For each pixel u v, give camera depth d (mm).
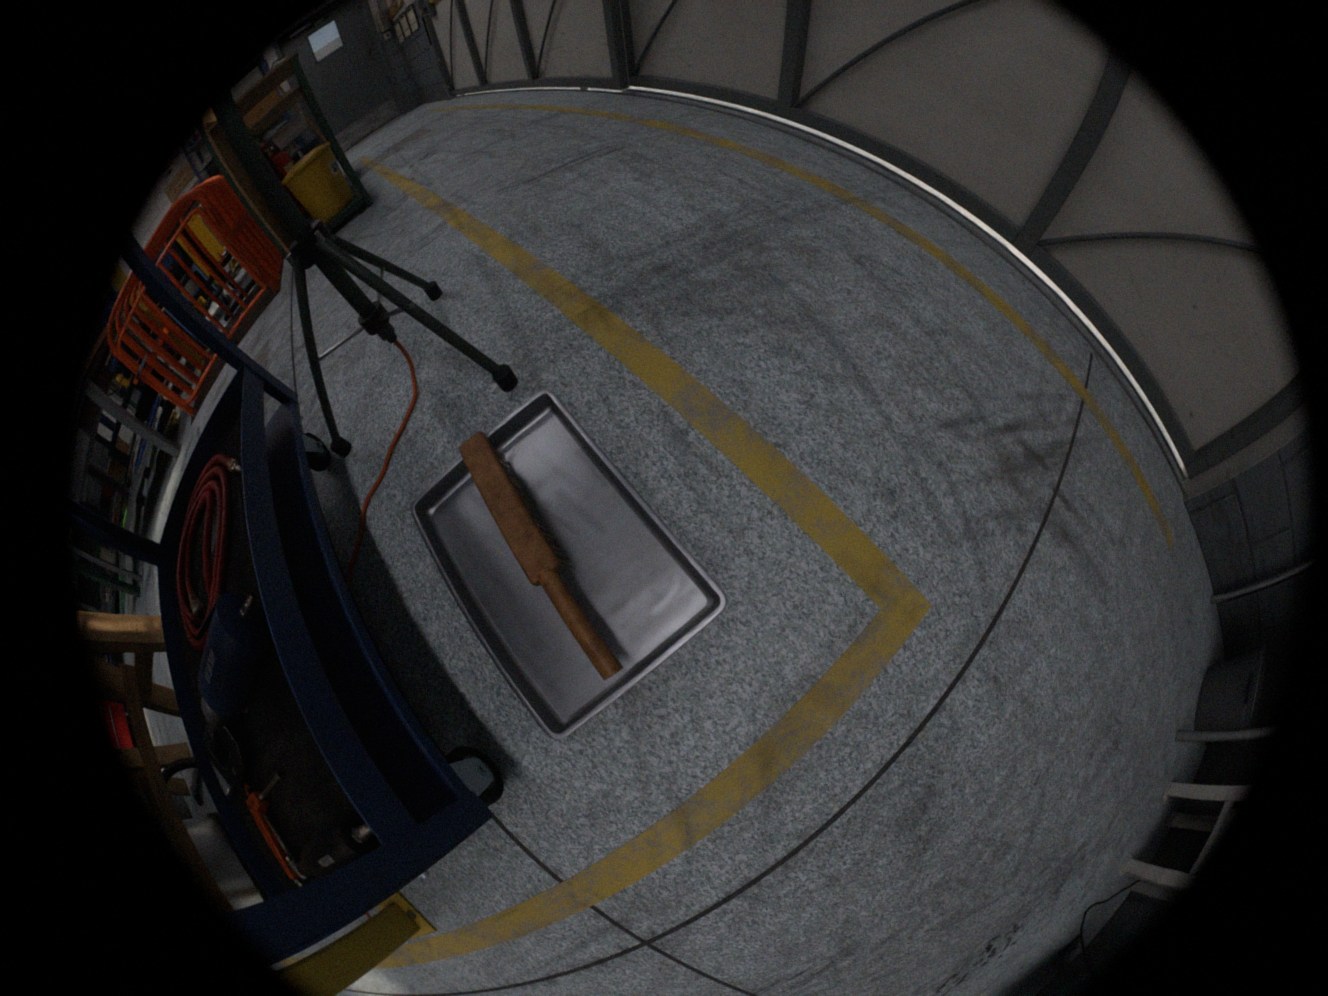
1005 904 238
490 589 412
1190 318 237
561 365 498
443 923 261
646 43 681
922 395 479
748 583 414
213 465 253
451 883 293
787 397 477
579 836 332
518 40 755
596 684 383
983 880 270
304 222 191
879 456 453
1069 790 295
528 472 452
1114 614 373
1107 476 442
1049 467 447
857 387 481
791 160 680
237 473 253
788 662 389
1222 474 266
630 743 367
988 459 451
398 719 254
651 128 755
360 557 427
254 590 214
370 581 417
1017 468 447
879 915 276
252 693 183
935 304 533
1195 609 340
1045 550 411
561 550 424
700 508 438
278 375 554
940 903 268
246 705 178
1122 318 440
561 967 252
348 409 500
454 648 395
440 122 1089
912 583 408
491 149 792
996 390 484
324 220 686
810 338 505
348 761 161
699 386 482
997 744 342
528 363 502
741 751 363
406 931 213
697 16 500
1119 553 401
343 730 179
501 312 536
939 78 354
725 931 285
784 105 687
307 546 299
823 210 607
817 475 447
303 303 264
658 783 354
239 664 155
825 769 353
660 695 382
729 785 351
